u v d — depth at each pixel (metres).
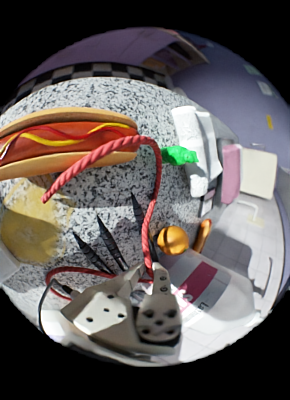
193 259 0.165
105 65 0.449
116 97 0.075
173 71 0.740
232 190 0.274
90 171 0.086
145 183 0.127
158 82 0.918
